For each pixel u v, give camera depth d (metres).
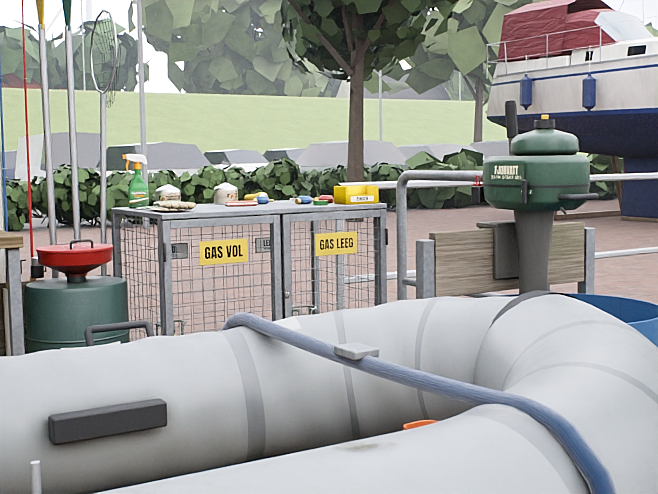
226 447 2.081
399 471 1.215
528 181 2.584
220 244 3.535
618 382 1.542
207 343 2.144
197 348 2.114
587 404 1.454
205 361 2.088
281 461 1.222
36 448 1.850
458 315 2.127
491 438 1.325
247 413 2.085
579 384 1.515
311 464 1.208
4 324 3.702
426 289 2.640
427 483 1.208
